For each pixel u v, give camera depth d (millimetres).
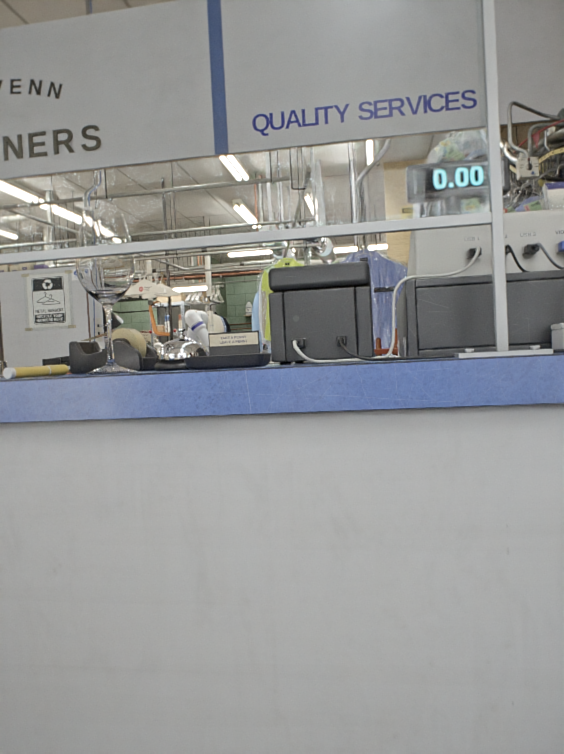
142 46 2818
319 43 2686
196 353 846
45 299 2794
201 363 769
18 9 3120
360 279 813
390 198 6022
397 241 6030
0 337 1087
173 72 2800
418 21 2614
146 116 2830
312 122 2708
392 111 2649
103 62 2852
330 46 2679
